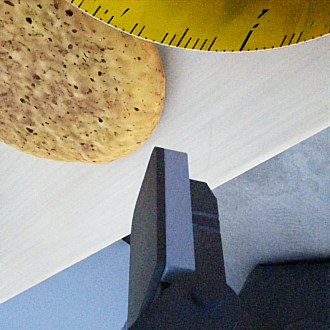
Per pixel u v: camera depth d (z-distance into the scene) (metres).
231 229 1.922
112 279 2.125
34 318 1.977
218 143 0.182
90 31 0.157
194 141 0.186
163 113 0.183
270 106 0.165
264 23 0.133
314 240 1.801
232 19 0.138
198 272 0.122
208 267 0.132
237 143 0.179
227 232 1.941
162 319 0.112
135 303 0.136
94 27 0.156
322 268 1.808
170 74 0.171
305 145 1.559
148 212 0.143
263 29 0.132
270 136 0.172
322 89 0.154
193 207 0.145
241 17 0.137
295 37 0.125
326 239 1.776
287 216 1.775
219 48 0.133
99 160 0.196
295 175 1.647
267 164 1.660
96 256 2.127
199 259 0.133
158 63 0.164
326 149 1.541
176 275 0.125
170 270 0.124
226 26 0.137
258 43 0.129
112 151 0.188
